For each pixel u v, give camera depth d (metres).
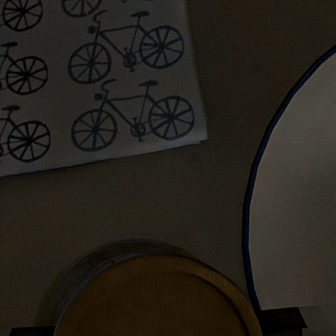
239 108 0.393
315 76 0.342
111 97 0.393
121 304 0.197
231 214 0.384
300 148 0.348
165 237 0.389
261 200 0.339
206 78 0.399
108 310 0.196
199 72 0.401
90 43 0.400
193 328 0.197
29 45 0.408
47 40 0.407
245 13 0.401
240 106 0.393
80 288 0.206
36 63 0.405
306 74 0.341
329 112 0.350
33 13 0.411
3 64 0.409
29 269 0.400
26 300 0.398
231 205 0.385
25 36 0.410
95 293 0.196
